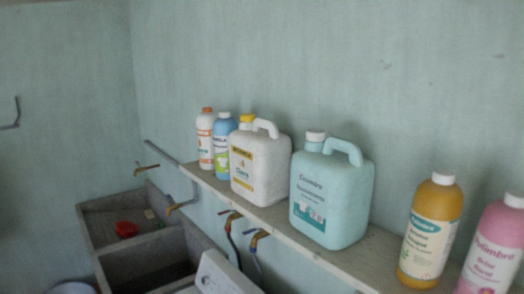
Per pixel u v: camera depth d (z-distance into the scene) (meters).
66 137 1.971
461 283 0.420
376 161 0.684
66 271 2.144
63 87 1.883
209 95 1.267
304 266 0.984
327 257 0.606
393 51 0.591
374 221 0.719
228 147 0.968
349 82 0.700
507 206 0.364
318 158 0.627
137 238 1.683
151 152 2.170
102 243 1.749
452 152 0.534
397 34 0.575
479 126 0.483
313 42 0.760
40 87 1.787
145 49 1.846
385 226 0.695
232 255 1.425
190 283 1.347
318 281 0.940
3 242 1.799
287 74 0.864
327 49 0.730
